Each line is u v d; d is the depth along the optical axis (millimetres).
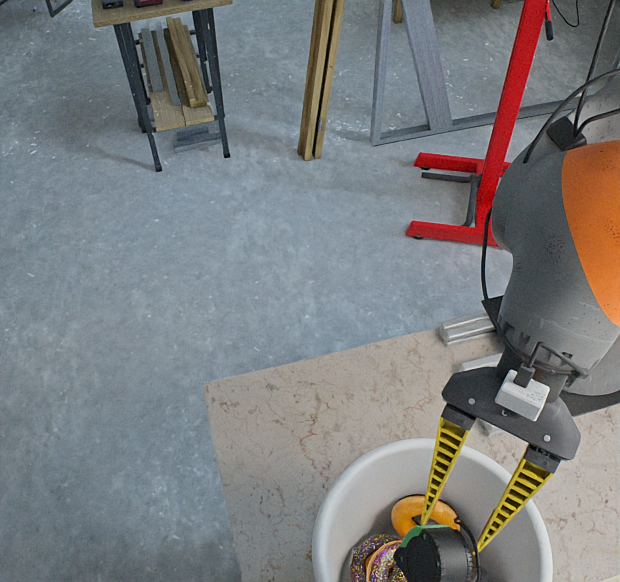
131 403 2243
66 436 2169
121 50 2654
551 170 533
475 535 978
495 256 2618
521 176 557
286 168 2951
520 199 550
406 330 2409
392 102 3234
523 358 558
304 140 2919
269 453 1168
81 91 3345
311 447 1174
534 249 535
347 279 2558
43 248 2685
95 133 3132
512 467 1143
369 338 2391
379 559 928
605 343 539
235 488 1129
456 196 2827
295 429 1195
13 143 3104
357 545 1055
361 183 2884
